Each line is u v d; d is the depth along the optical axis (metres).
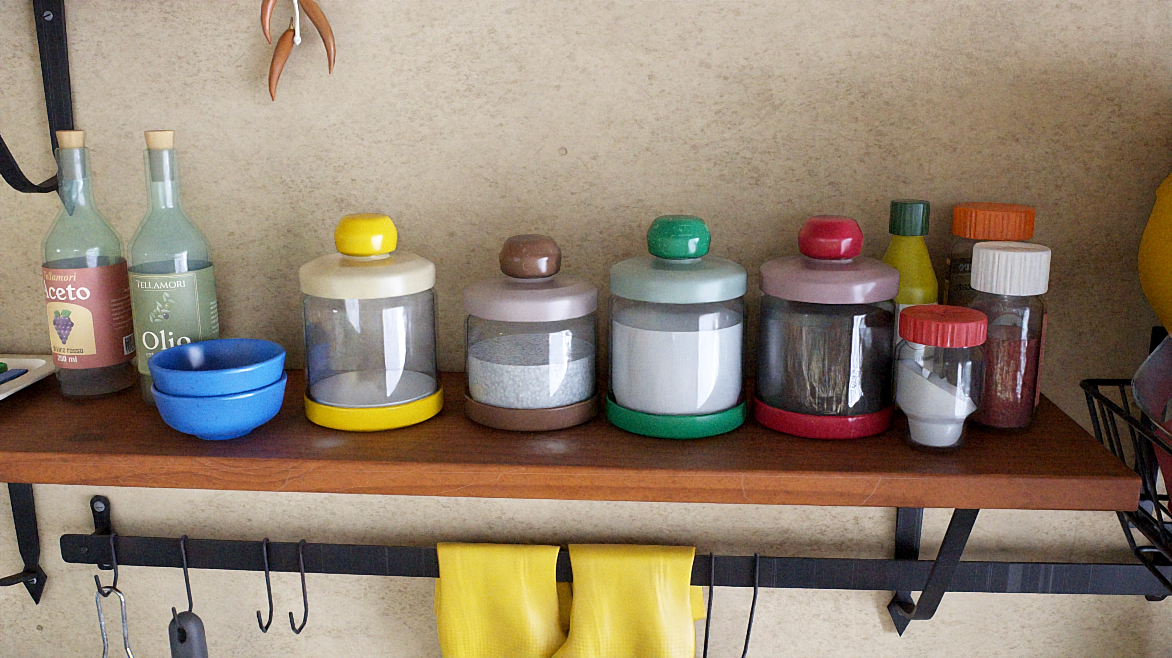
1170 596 0.814
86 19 0.769
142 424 0.684
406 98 0.766
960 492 0.595
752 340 0.790
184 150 0.787
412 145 0.774
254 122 0.778
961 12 0.725
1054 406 0.715
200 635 0.825
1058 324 0.770
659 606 0.791
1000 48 0.728
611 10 0.741
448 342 0.808
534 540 0.841
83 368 0.728
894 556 0.819
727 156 0.758
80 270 0.713
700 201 0.767
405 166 0.778
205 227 0.800
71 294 0.715
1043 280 0.639
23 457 0.634
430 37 0.755
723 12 0.736
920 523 0.808
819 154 0.754
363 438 0.658
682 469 0.605
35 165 0.798
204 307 0.713
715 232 0.772
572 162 0.768
